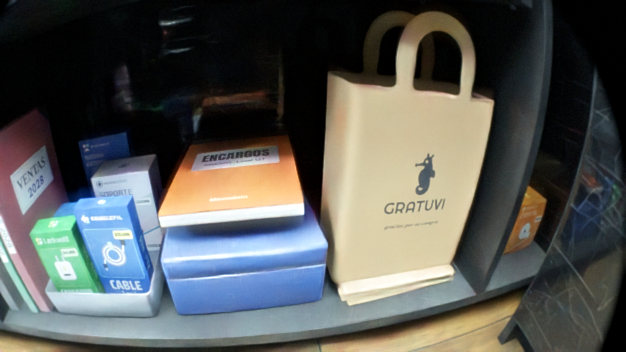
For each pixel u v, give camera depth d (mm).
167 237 349
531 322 301
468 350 386
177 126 524
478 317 436
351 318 364
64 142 494
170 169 565
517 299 455
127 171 396
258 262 336
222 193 338
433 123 291
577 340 206
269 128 551
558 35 299
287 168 376
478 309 451
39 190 342
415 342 413
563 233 253
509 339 376
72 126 482
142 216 428
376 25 304
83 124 486
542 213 419
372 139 295
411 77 263
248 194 332
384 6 447
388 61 506
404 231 363
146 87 476
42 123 340
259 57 481
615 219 165
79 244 319
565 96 336
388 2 443
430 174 325
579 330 207
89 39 404
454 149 313
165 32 431
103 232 317
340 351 411
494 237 340
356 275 389
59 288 338
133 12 398
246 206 314
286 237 351
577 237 228
